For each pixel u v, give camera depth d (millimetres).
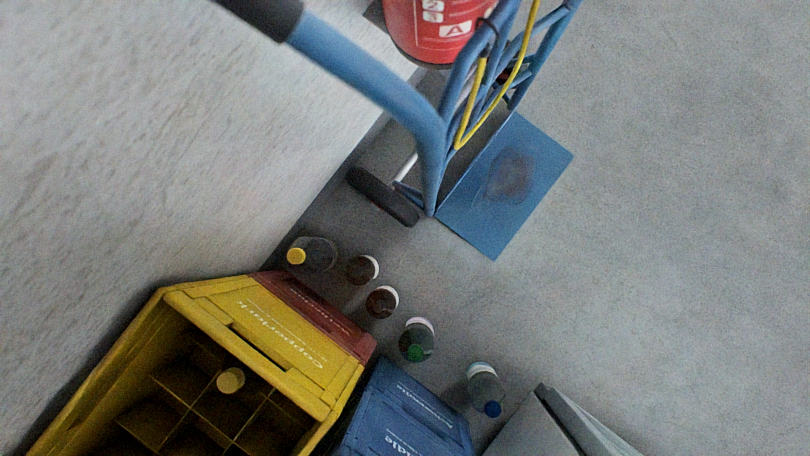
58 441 753
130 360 781
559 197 1352
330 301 1346
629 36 1366
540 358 1338
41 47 344
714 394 1333
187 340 974
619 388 1335
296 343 897
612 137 1357
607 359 1337
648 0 1369
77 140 429
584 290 1344
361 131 1193
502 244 1344
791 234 1346
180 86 500
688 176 1353
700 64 1363
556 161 1350
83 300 613
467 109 701
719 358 1336
